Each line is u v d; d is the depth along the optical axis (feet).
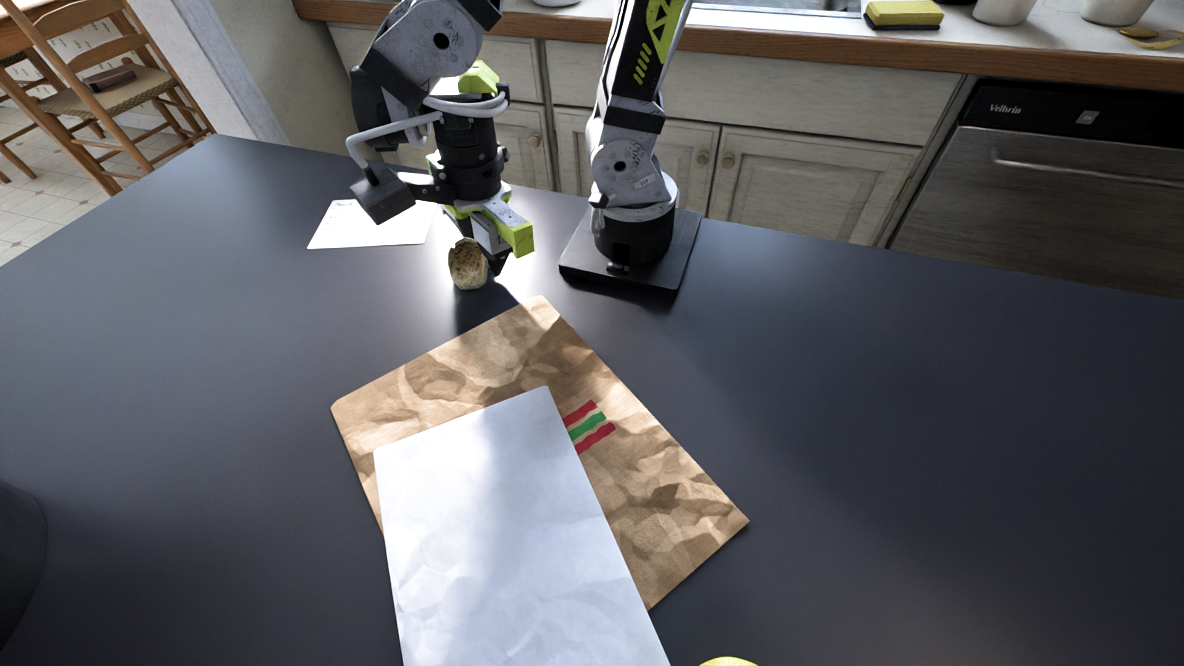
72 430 1.507
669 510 1.265
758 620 1.102
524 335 1.668
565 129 3.831
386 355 1.643
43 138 8.722
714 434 1.403
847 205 3.564
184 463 1.418
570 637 1.090
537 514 1.270
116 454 1.446
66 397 1.589
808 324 1.649
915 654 1.049
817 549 1.193
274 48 3.581
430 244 2.009
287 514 1.307
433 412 1.487
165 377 1.624
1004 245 3.394
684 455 1.358
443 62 1.244
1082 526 1.200
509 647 1.083
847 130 3.171
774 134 3.354
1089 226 3.125
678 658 1.063
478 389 1.534
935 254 3.610
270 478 1.376
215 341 1.717
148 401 1.564
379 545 1.245
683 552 1.198
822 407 1.443
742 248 1.909
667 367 1.561
